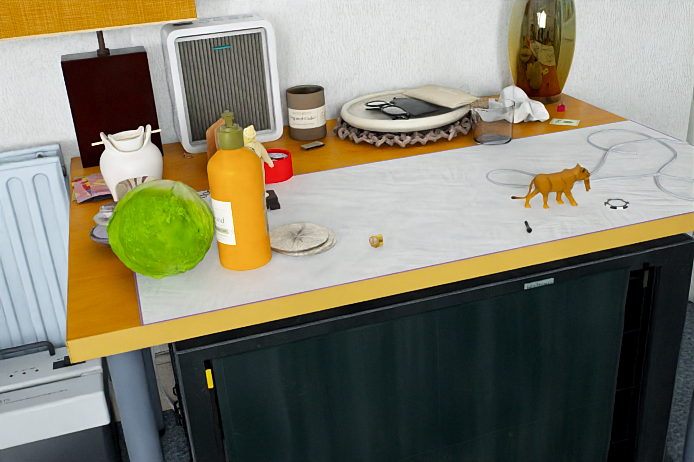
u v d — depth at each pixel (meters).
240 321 1.060
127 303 1.075
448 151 1.577
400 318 1.240
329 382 1.237
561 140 1.597
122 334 1.013
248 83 1.668
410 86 1.914
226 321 1.053
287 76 1.808
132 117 1.609
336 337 1.215
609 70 2.075
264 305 1.062
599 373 1.432
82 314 1.055
